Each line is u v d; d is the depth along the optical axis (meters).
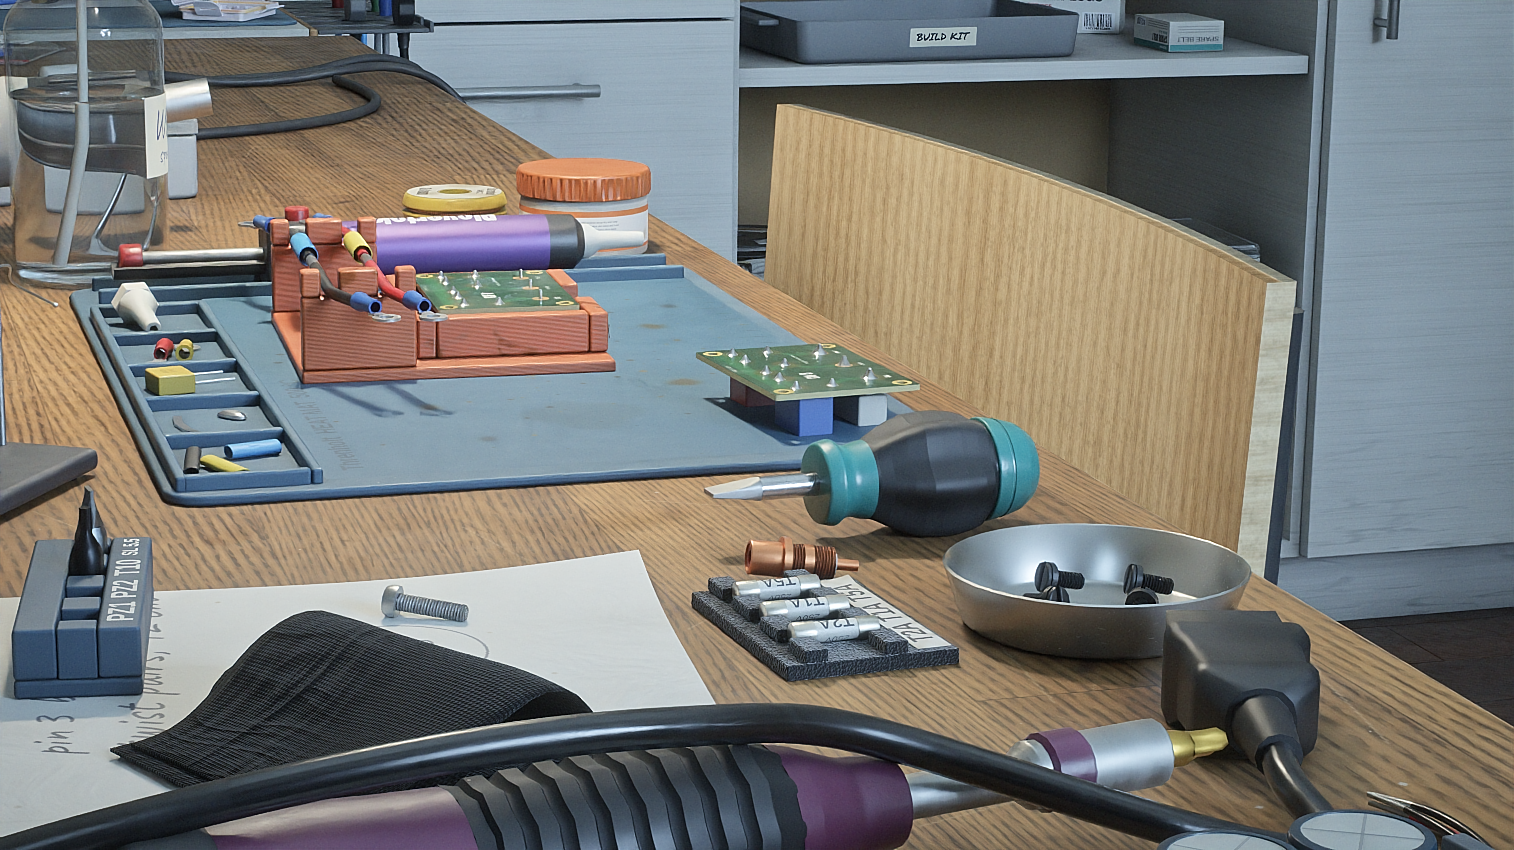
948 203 1.082
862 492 0.752
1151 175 3.474
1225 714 0.594
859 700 0.637
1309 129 3.101
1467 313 3.175
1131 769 0.546
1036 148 3.559
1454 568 3.321
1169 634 0.620
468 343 0.935
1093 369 0.971
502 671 0.571
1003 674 0.656
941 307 1.089
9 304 1.046
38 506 0.784
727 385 0.918
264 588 0.712
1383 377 3.163
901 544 0.758
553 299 0.957
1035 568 0.720
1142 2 3.471
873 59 2.976
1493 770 0.600
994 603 0.668
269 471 0.794
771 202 1.208
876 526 0.774
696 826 0.494
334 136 1.465
